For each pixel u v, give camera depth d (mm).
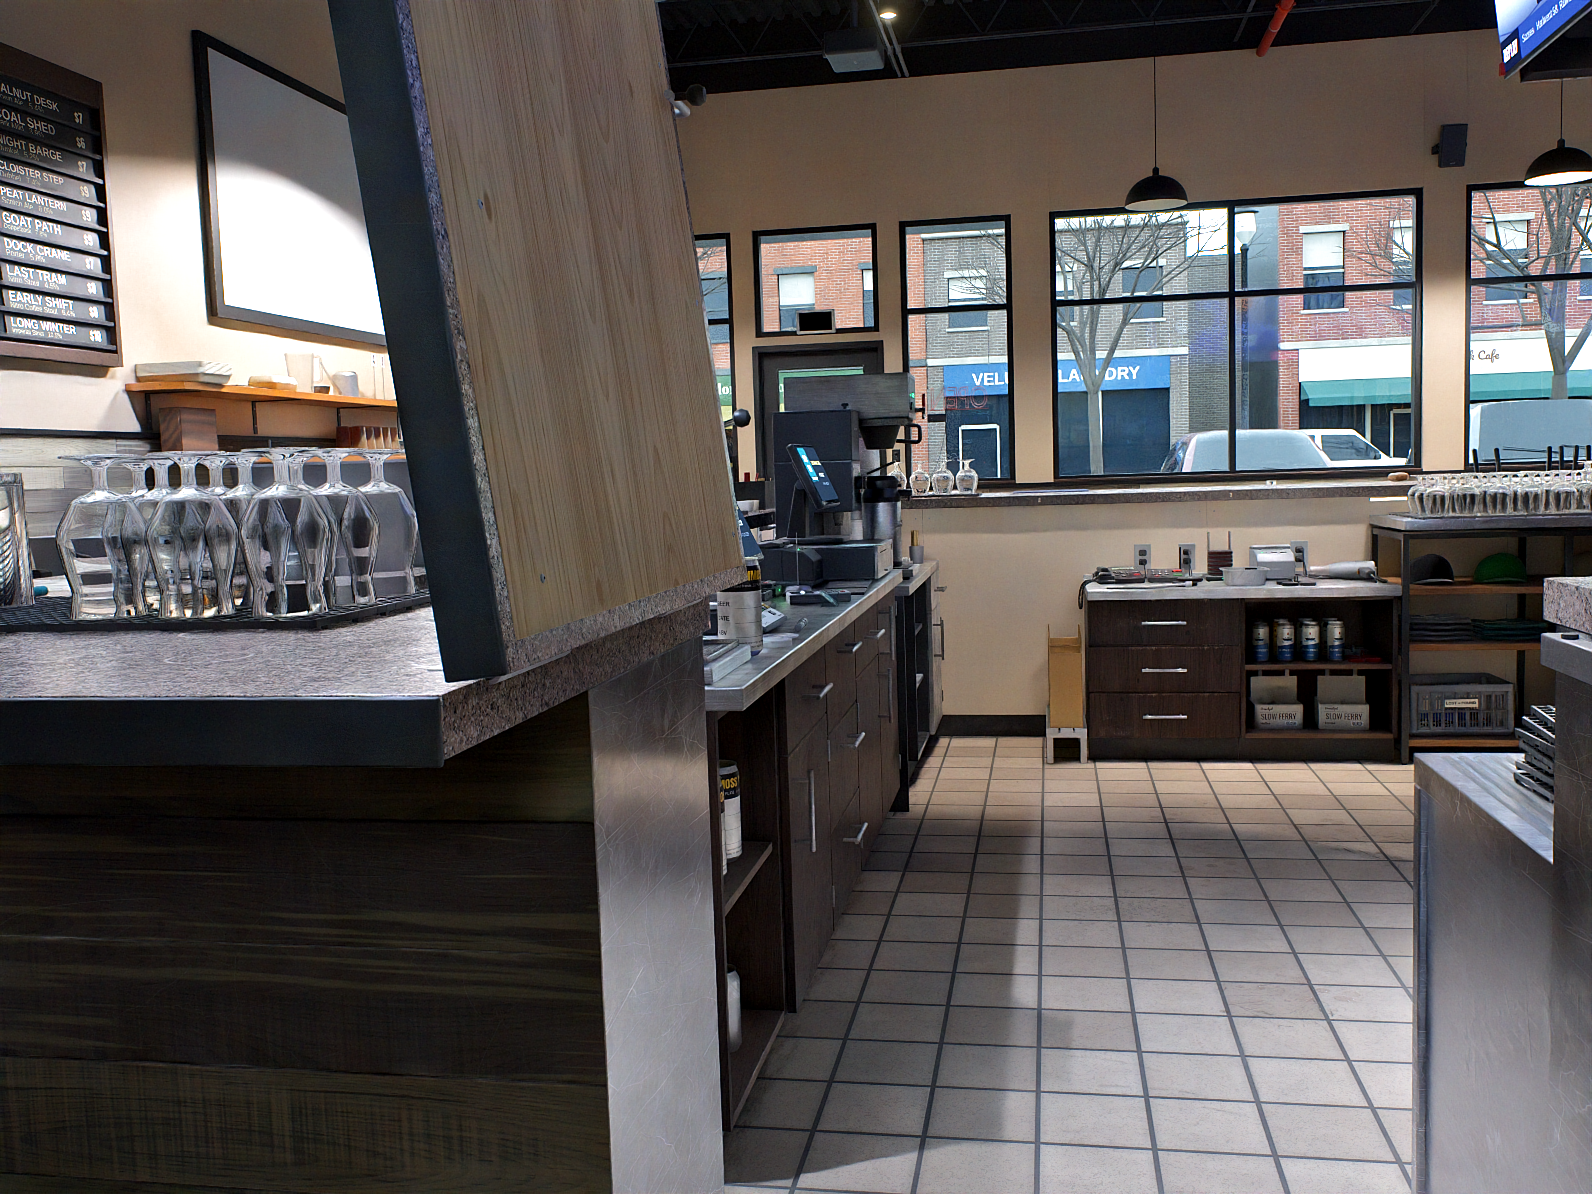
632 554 1190
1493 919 1719
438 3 937
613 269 1253
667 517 1314
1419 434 10547
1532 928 1579
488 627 891
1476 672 5705
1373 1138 2415
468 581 891
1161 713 5423
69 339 5287
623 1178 1270
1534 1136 1584
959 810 4804
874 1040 2897
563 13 1212
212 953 1292
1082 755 5485
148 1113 1320
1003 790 5076
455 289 900
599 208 1237
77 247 5325
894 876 4054
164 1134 1319
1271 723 5454
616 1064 1255
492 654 893
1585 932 1364
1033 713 6046
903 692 4771
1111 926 3557
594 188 1230
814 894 3028
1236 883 3881
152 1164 1324
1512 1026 1654
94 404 5476
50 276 5198
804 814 2923
